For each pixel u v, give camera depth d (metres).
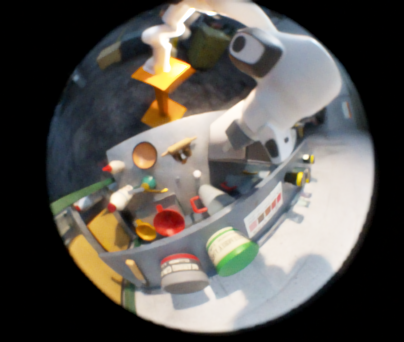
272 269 0.149
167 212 0.430
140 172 0.473
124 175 0.432
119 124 0.997
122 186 0.426
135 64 0.871
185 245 0.171
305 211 0.278
